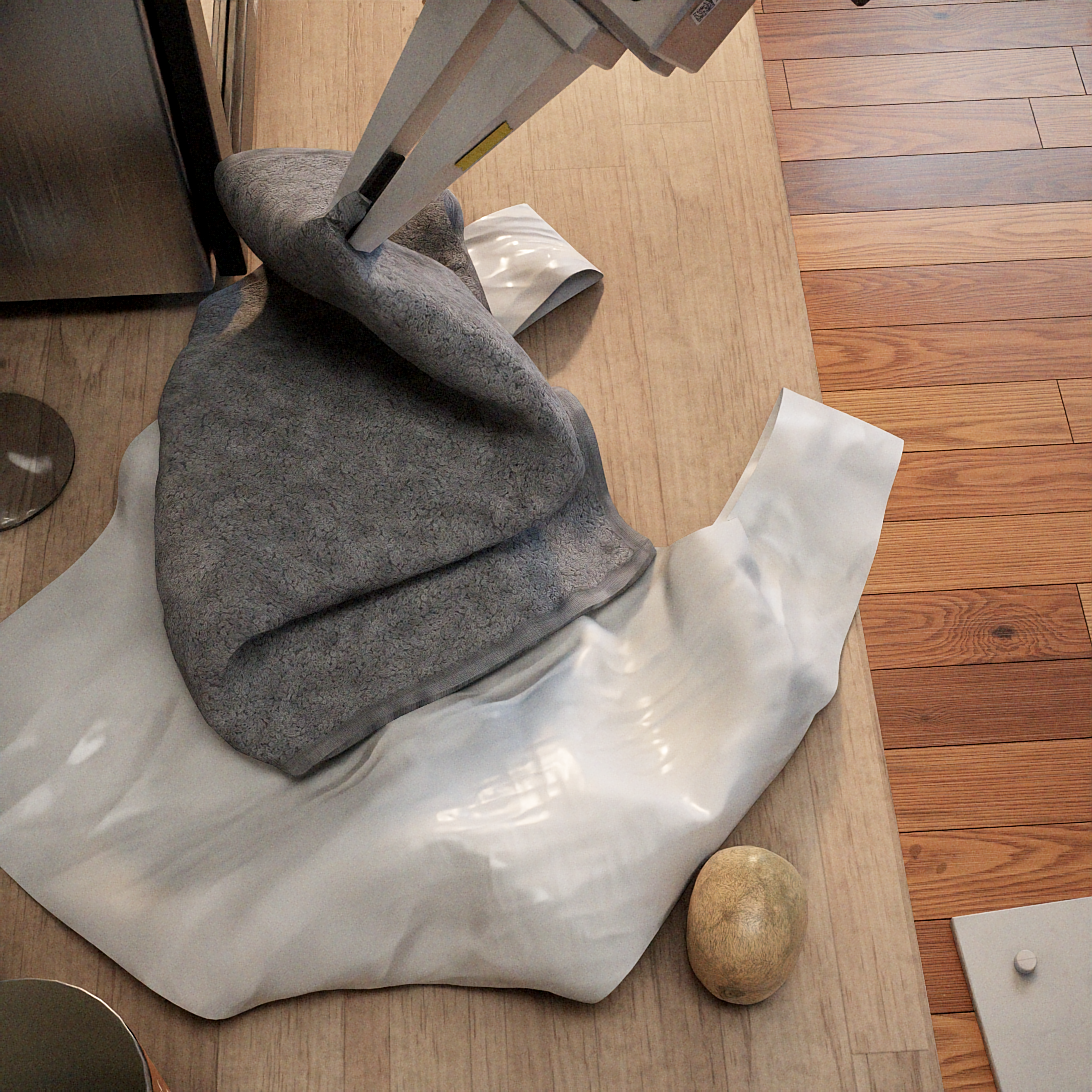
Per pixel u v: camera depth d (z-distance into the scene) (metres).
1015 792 1.629
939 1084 0.593
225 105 0.764
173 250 0.734
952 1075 1.492
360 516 0.650
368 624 0.656
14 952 0.620
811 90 2.117
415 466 0.663
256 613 0.620
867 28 2.174
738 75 0.849
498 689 0.654
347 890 0.583
